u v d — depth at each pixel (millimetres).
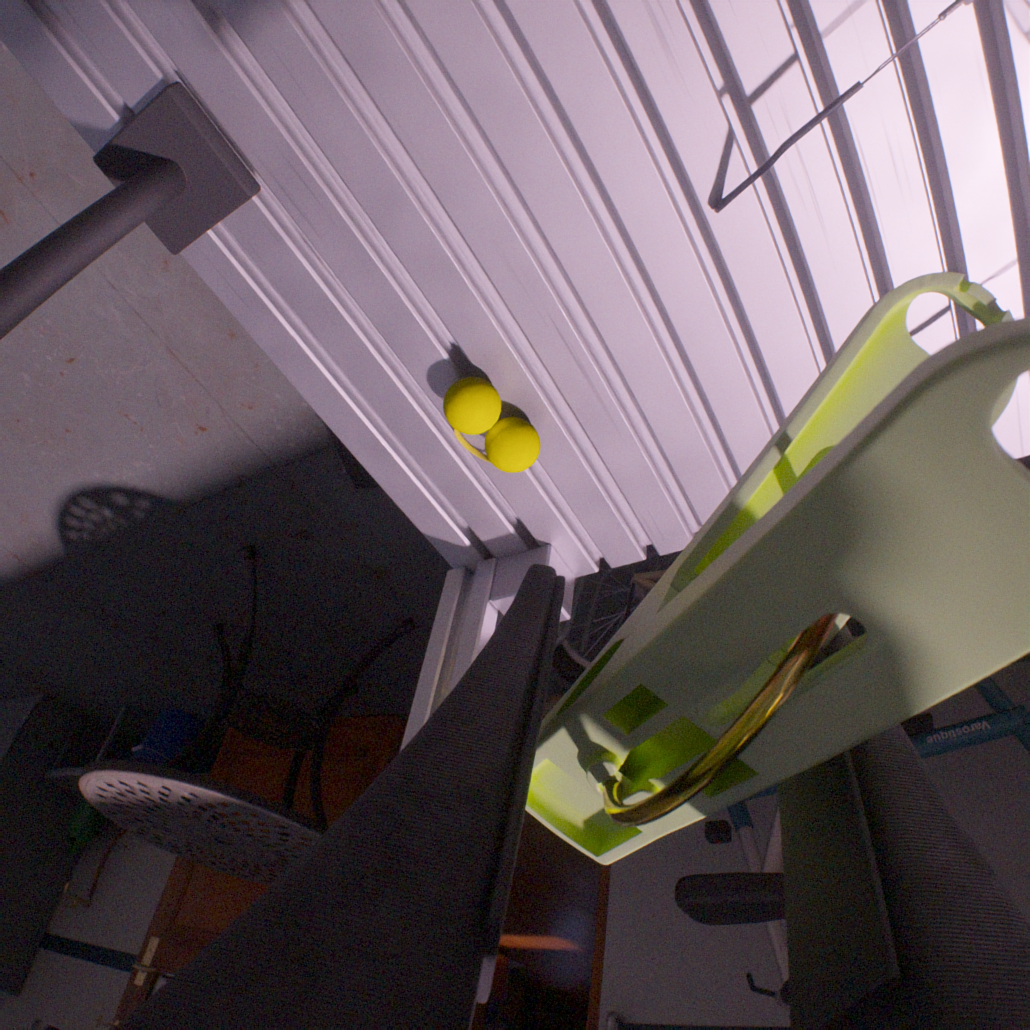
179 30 252
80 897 2750
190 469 1746
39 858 2781
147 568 2109
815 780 67
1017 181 254
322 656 2310
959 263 279
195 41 255
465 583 465
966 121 233
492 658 69
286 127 282
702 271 301
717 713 64
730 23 227
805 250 285
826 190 265
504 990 5089
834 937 54
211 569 2052
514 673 68
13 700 3191
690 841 1713
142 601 2260
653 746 74
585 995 6698
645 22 232
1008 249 265
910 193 258
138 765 1418
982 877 50
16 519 2046
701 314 316
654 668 62
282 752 2569
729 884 895
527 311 329
